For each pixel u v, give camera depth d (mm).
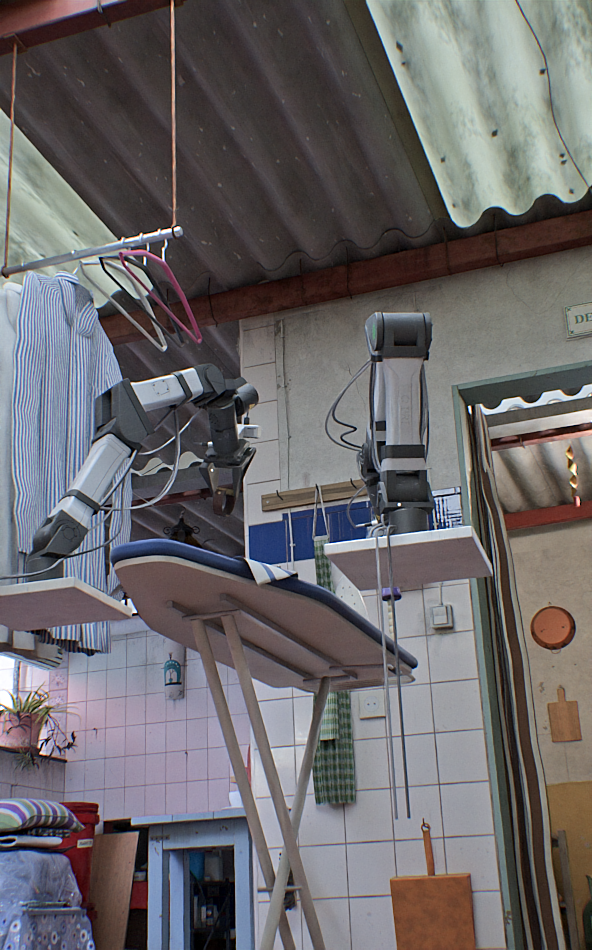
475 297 4045
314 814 3650
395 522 1838
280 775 3727
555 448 5773
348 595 2651
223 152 3652
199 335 2699
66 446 2476
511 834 3567
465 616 3691
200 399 2407
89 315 2635
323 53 3218
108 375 2700
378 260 4120
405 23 3124
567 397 7574
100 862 7719
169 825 3915
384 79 3383
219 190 3750
